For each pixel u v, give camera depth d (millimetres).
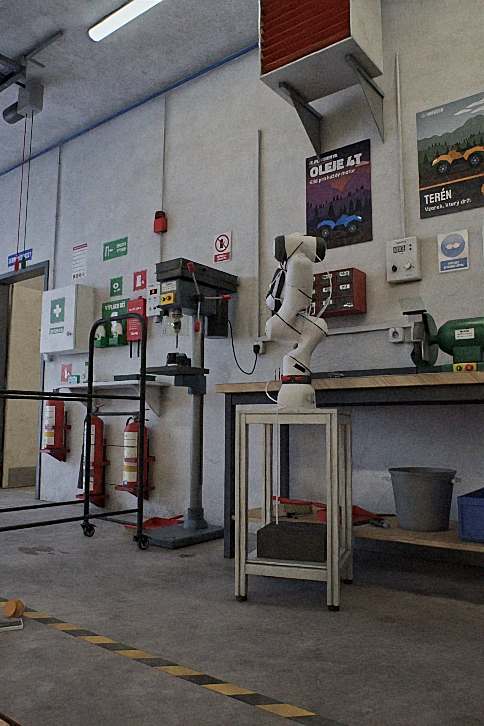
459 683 1393
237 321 3566
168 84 4157
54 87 4183
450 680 1411
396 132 3006
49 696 1317
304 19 2839
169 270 3206
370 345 2994
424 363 2389
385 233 2997
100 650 1599
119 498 4098
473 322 2266
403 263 2862
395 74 3038
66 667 1481
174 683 1399
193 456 3281
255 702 1302
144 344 2992
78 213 4729
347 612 1942
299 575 2006
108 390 4279
